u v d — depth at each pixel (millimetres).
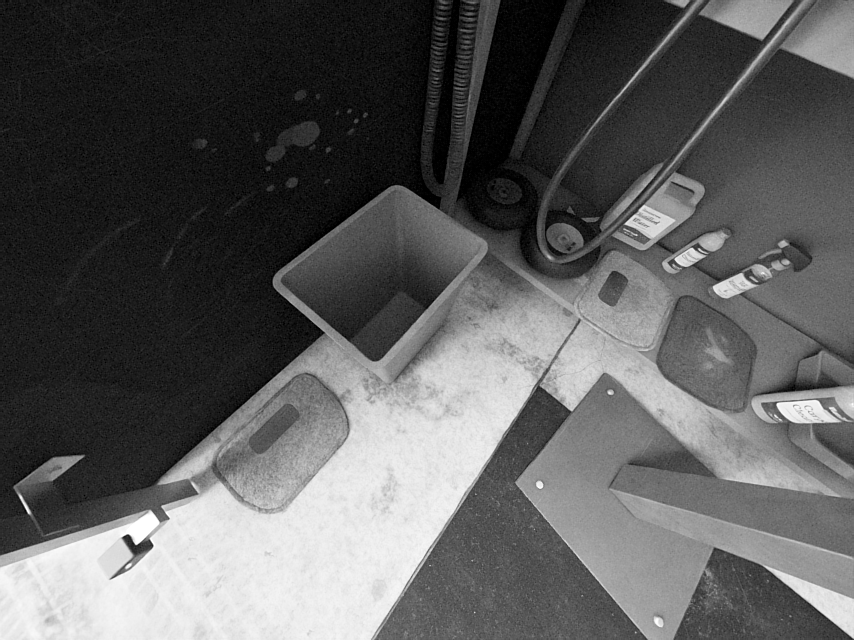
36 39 223
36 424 411
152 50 272
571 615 702
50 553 661
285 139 429
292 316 744
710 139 788
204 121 339
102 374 440
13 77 226
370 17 412
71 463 495
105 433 516
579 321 1081
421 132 674
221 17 294
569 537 761
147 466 672
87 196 302
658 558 761
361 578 696
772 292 938
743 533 502
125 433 553
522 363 979
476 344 992
